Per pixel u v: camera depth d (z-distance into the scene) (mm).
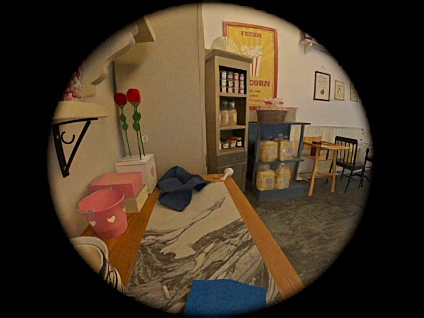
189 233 298
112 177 385
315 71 1949
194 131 584
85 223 321
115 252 245
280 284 185
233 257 239
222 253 248
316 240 1204
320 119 2223
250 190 2161
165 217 350
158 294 175
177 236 290
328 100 2125
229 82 1558
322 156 2052
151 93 519
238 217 345
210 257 241
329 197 1887
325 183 2306
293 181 2116
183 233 298
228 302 147
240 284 170
